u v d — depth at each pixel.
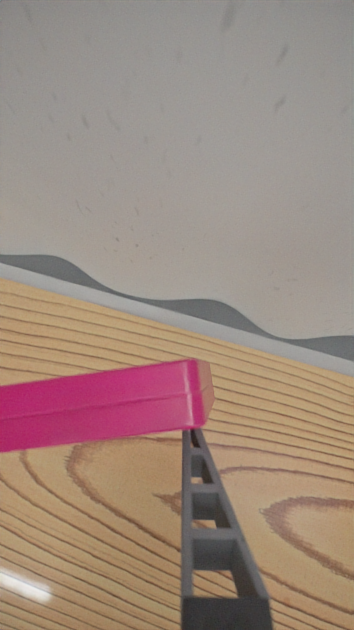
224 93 0.113
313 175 0.147
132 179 0.158
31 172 0.191
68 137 0.143
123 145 0.137
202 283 0.318
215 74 0.106
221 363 0.359
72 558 0.332
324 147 0.131
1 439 0.120
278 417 0.351
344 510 0.339
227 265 0.270
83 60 0.104
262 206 0.181
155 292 0.343
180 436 0.348
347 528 0.336
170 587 0.328
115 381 0.118
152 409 0.116
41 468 0.343
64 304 0.368
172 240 0.221
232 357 0.360
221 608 0.097
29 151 0.169
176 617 0.324
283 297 0.270
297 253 0.207
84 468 0.344
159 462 0.345
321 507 0.339
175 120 0.123
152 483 0.342
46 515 0.337
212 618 0.095
